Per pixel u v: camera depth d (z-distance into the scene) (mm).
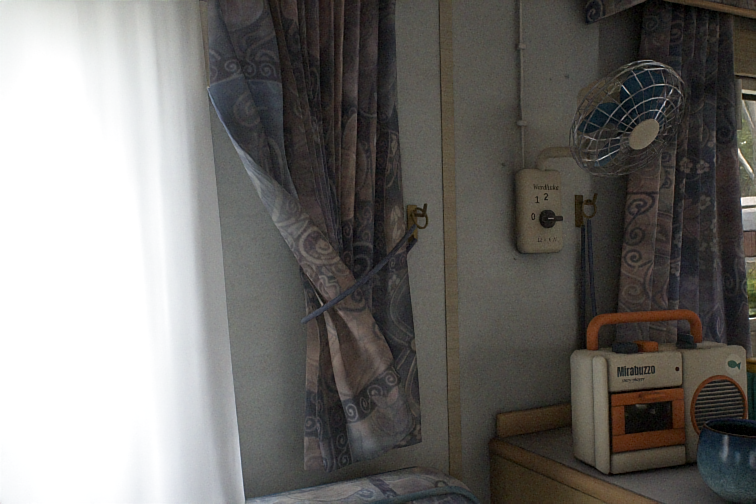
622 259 1082
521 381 1073
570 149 919
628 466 858
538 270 1091
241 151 767
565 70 1122
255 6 789
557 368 1106
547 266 1100
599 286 1150
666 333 1135
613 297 1165
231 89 754
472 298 1032
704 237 1144
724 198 1144
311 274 830
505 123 1065
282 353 893
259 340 879
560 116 1116
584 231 1120
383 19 862
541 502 935
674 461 880
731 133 1124
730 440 738
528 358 1080
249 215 875
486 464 1040
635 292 1072
